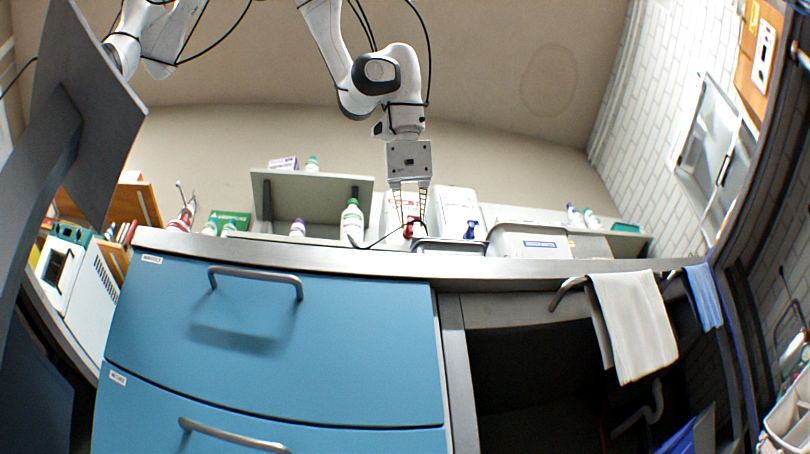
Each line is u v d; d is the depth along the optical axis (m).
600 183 2.057
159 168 1.527
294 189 1.332
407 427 0.377
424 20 1.777
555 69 1.936
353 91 0.717
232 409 0.349
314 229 1.428
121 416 0.275
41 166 0.212
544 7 1.679
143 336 0.367
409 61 0.735
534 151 2.123
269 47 1.812
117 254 0.905
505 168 1.927
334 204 1.388
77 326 0.571
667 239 1.356
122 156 0.369
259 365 0.393
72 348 0.511
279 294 0.467
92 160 0.361
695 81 0.726
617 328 0.425
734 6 0.409
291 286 0.479
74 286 0.580
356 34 1.816
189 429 0.304
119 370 0.317
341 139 1.864
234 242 0.504
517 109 2.133
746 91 0.371
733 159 0.674
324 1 0.680
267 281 0.477
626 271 0.584
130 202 1.146
